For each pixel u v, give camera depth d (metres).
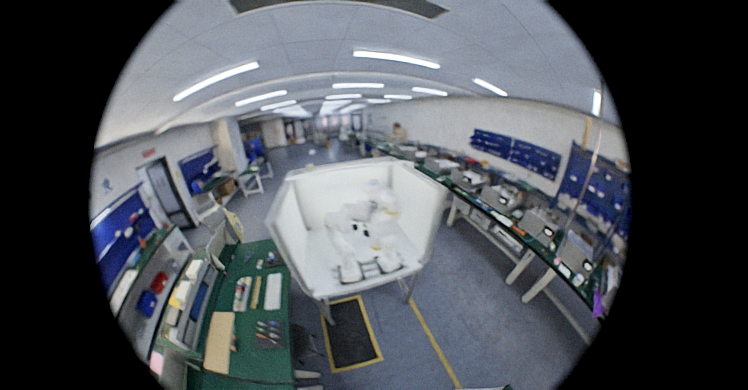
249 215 3.265
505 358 0.656
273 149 12.310
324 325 1.333
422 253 1.141
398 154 3.989
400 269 1.068
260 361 0.500
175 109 1.152
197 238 2.453
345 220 0.783
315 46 1.130
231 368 0.398
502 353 0.719
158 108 0.767
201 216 1.526
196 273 0.748
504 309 1.131
